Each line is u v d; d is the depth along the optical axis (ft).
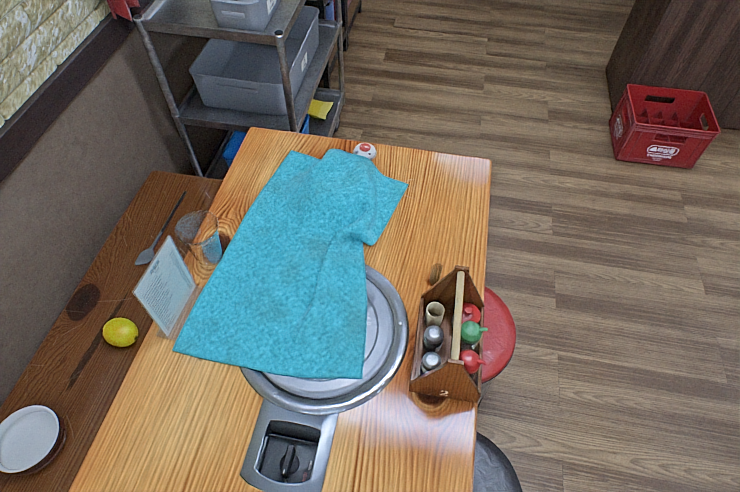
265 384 3.240
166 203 5.383
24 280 4.273
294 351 3.362
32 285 4.371
